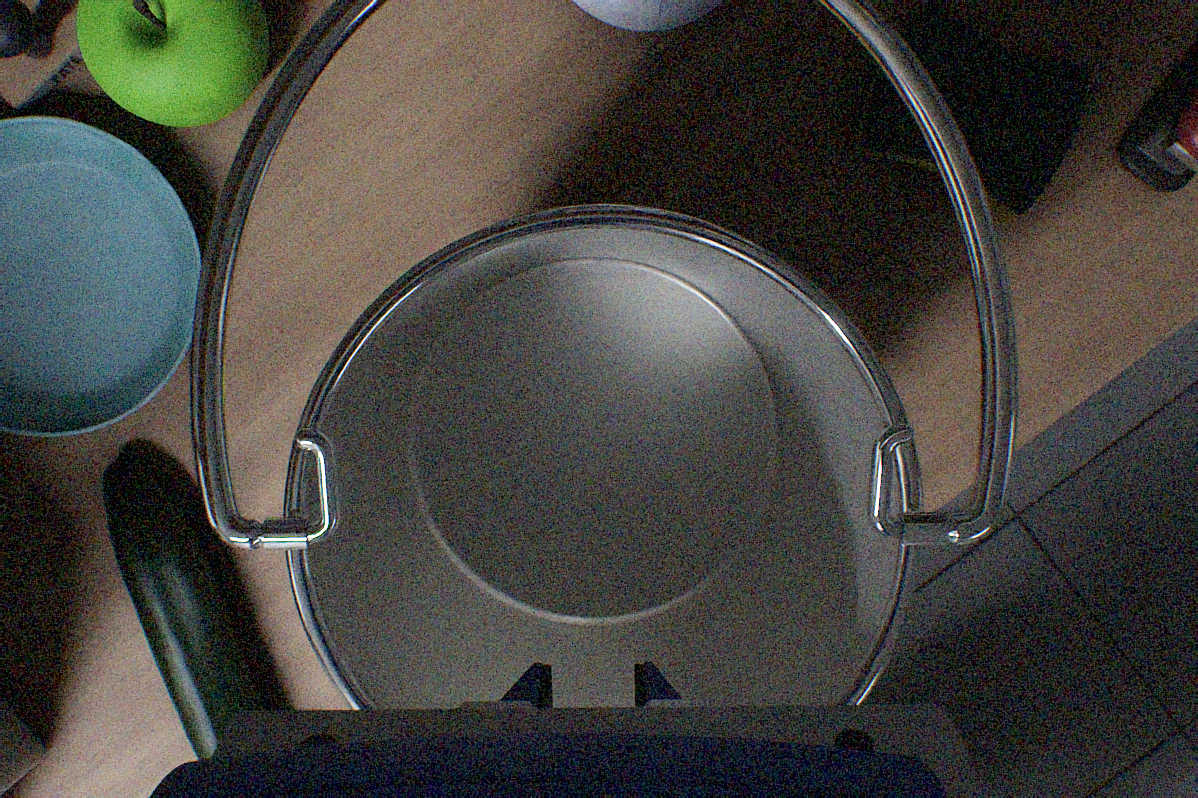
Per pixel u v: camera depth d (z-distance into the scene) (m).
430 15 0.593
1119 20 0.590
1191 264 0.600
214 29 0.523
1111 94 0.593
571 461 0.609
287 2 0.594
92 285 0.602
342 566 0.425
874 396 0.365
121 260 0.601
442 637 0.498
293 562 0.369
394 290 0.362
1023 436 0.608
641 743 0.098
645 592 0.614
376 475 0.515
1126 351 0.604
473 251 0.361
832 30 0.592
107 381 0.606
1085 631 1.388
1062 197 0.598
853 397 0.414
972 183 0.353
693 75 0.595
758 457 0.608
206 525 0.616
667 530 0.611
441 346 0.605
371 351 0.411
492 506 0.611
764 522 0.602
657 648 0.554
